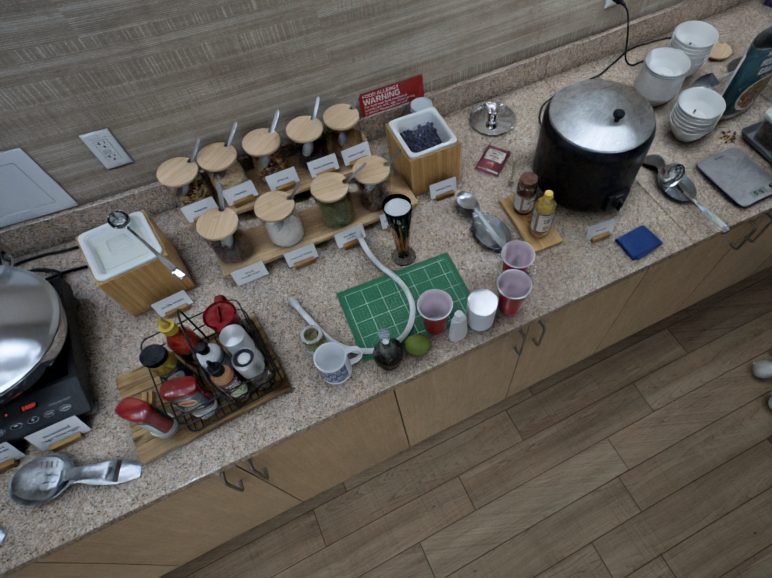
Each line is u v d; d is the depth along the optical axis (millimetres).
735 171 1653
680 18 1997
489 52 1705
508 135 1760
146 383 1294
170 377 1187
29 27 1115
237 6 1246
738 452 2135
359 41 1457
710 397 2251
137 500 1178
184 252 1515
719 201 1616
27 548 1135
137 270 1291
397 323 1398
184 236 1543
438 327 1331
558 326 1655
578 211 1597
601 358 2339
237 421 1266
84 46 1178
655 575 1914
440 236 1548
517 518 2004
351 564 1926
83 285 1457
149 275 1324
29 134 1273
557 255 1514
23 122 1247
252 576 1908
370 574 1910
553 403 2234
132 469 1204
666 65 1776
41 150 1313
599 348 2191
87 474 1173
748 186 1621
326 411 1279
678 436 2166
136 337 1378
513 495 2046
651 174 1672
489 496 2044
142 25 1192
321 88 1518
